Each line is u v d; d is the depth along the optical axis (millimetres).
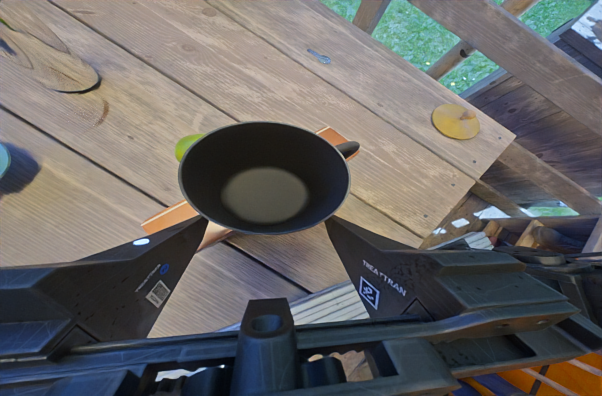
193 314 241
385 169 339
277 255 273
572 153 831
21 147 245
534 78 608
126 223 248
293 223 141
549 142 841
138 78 291
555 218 955
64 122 259
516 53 582
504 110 827
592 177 870
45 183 241
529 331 54
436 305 54
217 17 342
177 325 235
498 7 531
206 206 111
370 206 330
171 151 277
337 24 393
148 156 270
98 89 277
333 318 250
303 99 338
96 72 282
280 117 322
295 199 177
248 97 319
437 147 371
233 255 264
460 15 575
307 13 384
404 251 68
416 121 376
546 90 617
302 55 359
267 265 271
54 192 241
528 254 193
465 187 363
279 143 131
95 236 239
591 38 569
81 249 234
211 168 128
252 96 321
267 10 367
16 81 259
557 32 731
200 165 112
